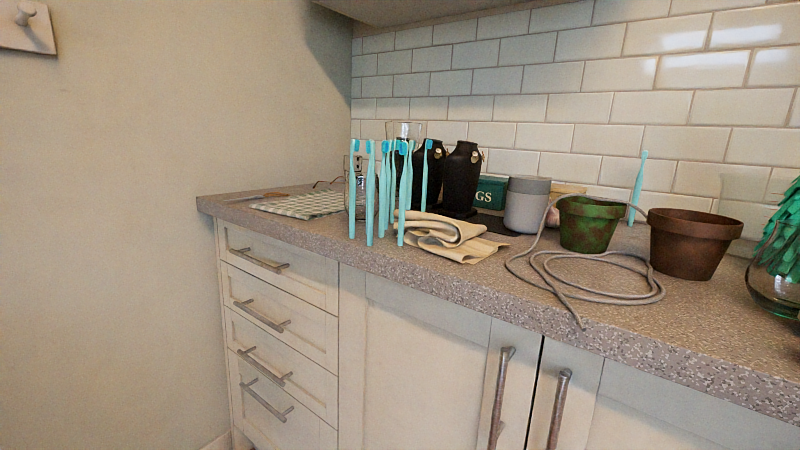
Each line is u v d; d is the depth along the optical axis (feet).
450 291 1.596
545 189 2.213
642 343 1.167
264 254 2.803
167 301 3.071
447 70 3.565
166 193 2.913
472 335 1.718
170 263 3.036
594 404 1.422
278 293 2.726
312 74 3.882
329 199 3.076
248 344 3.231
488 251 1.876
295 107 3.780
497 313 1.472
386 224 2.265
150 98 2.704
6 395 2.347
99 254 2.620
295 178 3.947
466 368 1.802
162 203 2.902
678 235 1.621
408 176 2.412
